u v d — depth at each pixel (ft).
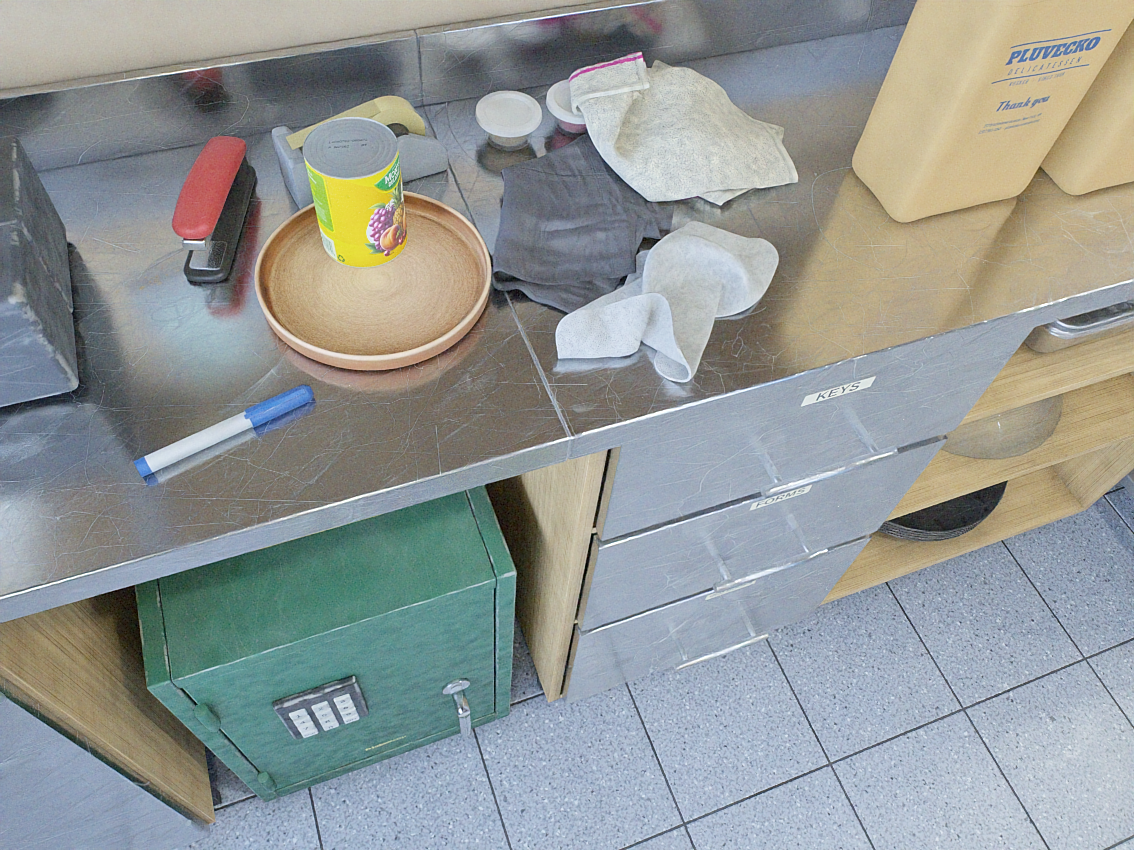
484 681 4.187
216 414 2.263
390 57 2.831
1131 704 5.068
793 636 5.161
